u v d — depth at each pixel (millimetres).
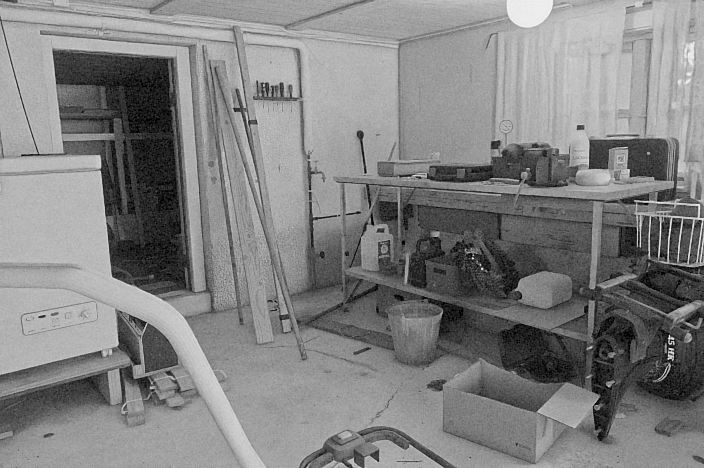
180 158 3611
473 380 2294
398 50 4499
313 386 2577
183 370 2611
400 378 2638
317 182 4145
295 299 3992
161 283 3994
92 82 5200
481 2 3272
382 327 3351
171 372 2620
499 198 3433
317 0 3121
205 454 2040
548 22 3369
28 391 2212
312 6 3261
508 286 2870
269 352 3005
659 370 2169
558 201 2464
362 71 4295
